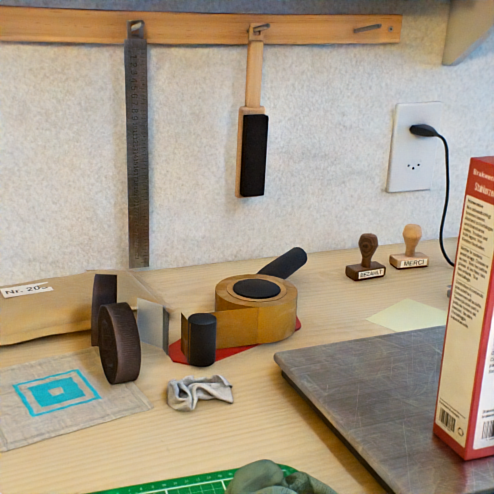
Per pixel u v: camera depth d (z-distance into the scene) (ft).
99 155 3.540
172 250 3.836
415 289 3.666
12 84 3.304
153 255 3.806
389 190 4.178
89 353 2.939
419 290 3.657
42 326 3.037
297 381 2.602
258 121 3.540
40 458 2.328
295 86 3.796
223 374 2.827
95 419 2.517
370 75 3.934
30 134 3.397
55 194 3.523
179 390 2.653
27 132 3.390
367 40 3.790
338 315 3.353
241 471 2.101
